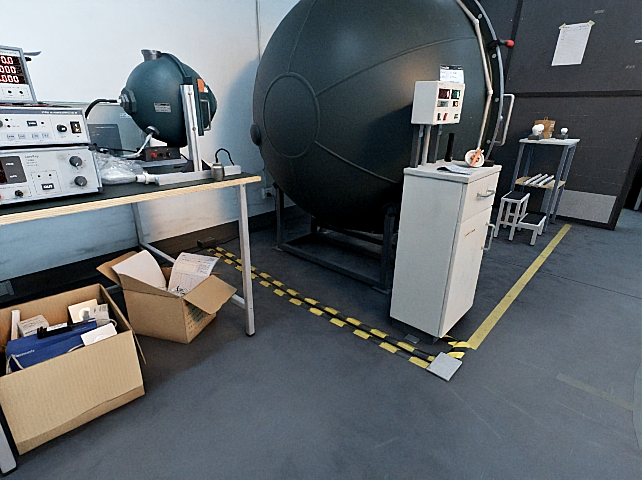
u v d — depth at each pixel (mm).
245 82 2629
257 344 1598
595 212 3234
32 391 1061
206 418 1226
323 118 1663
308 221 3276
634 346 1653
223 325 1729
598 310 1933
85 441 1144
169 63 1258
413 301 1607
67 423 1167
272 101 1824
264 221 3109
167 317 1565
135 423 1206
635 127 2925
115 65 1999
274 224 3176
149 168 1501
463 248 1469
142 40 2067
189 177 1293
